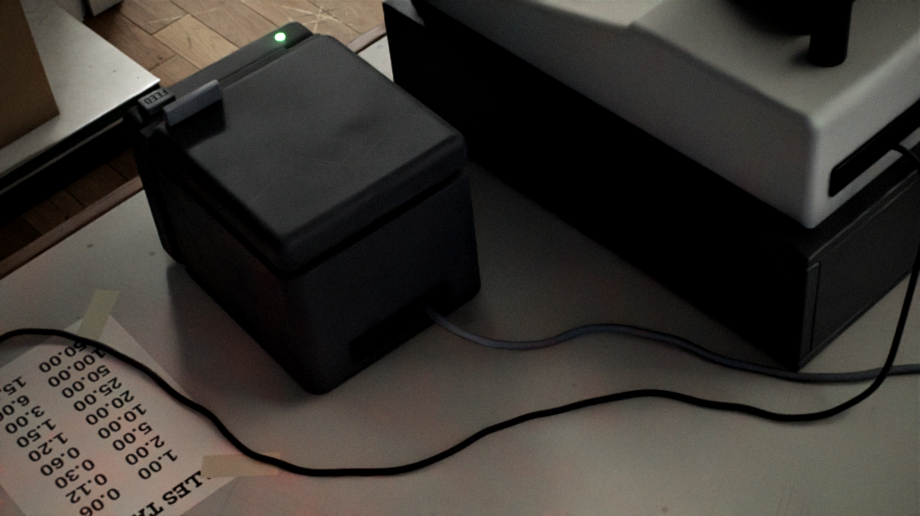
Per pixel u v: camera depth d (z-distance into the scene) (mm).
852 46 946
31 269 1160
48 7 2756
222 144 1008
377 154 988
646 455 995
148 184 1089
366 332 1034
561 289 1098
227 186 981
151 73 2799
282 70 1053
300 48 1069
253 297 1029
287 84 1043
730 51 954
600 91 1044
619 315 1077
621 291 1092
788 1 950
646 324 1069
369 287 1011
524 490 986
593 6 1022
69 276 1152
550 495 981
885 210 989
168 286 1135
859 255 996
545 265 1115
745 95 935
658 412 1018
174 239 1119
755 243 979
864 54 940
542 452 1004
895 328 1047
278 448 1026
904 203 1004
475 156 1183
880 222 993
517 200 1162
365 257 992
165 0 2943
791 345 1010
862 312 1047
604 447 1003
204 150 1006
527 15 1059
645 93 1008
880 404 1005
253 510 995
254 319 1053
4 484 1026
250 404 1054
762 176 965
